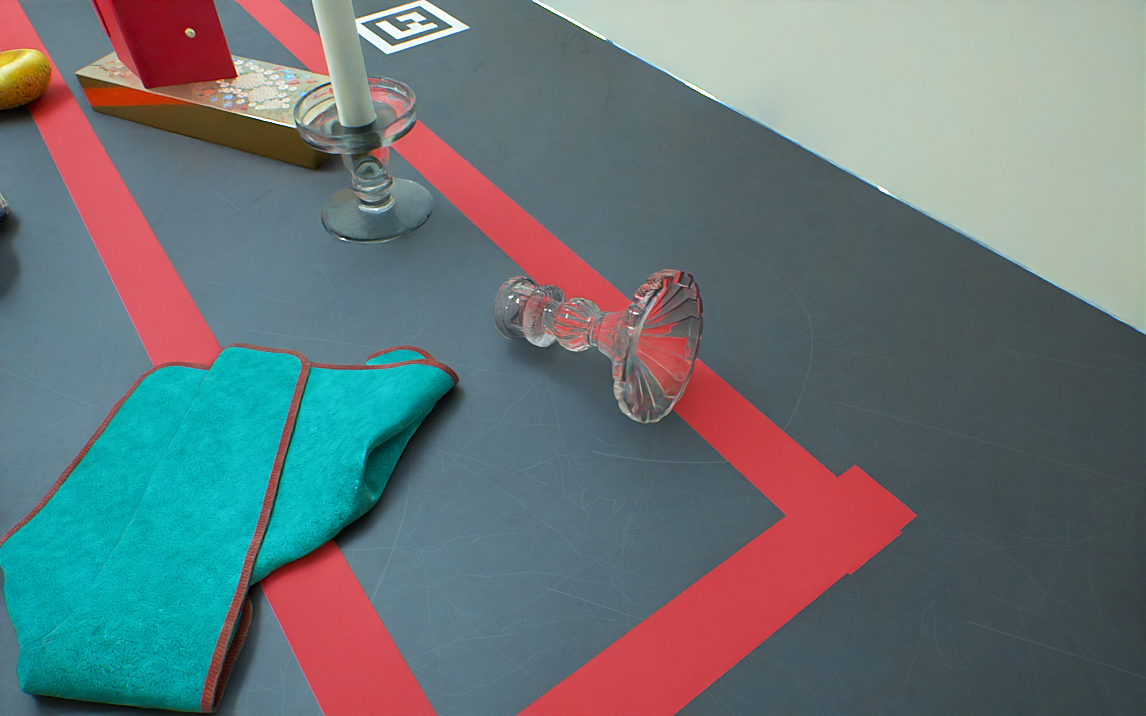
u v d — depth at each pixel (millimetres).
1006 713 305
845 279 490
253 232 537
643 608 338
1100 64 412
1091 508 370
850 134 562
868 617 334
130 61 623
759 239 521
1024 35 437
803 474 386
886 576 347
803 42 561
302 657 325
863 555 354
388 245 524
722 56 632
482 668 321
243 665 323
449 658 324
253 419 410
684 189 564
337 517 360
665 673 318
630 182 572
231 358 436
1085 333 453
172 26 590
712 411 416
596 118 639
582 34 755
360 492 364
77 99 680
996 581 344
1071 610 334
